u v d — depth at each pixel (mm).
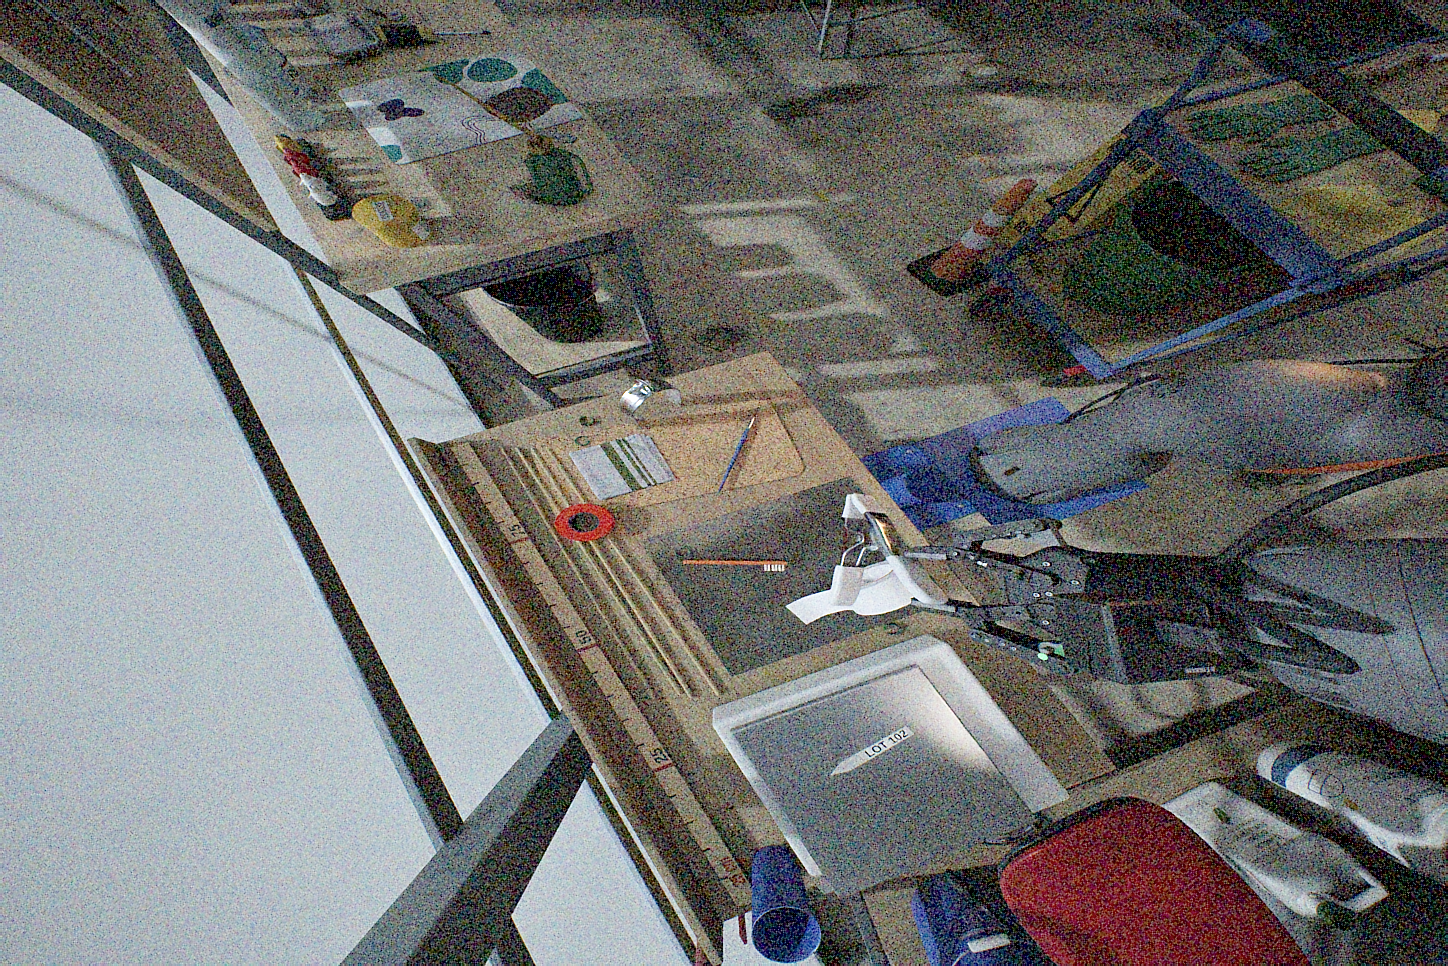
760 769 502
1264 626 130
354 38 846
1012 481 775
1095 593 174
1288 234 843
